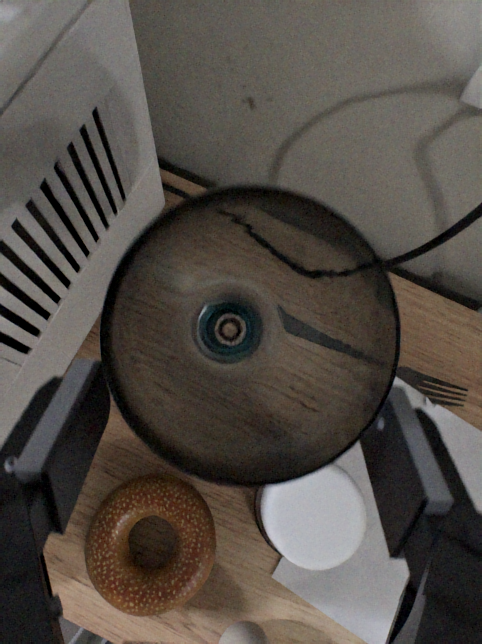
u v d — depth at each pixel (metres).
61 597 0.344
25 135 0.205
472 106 0.286
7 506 0.074
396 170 0.366
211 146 0.446
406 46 0.270
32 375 0.322
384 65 0.287
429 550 0.083
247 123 0.393
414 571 0.088
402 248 0.461
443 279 0.480
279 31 0.298
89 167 0.272
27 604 0.058
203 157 0.470
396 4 0.251
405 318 0.434
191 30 0.329
